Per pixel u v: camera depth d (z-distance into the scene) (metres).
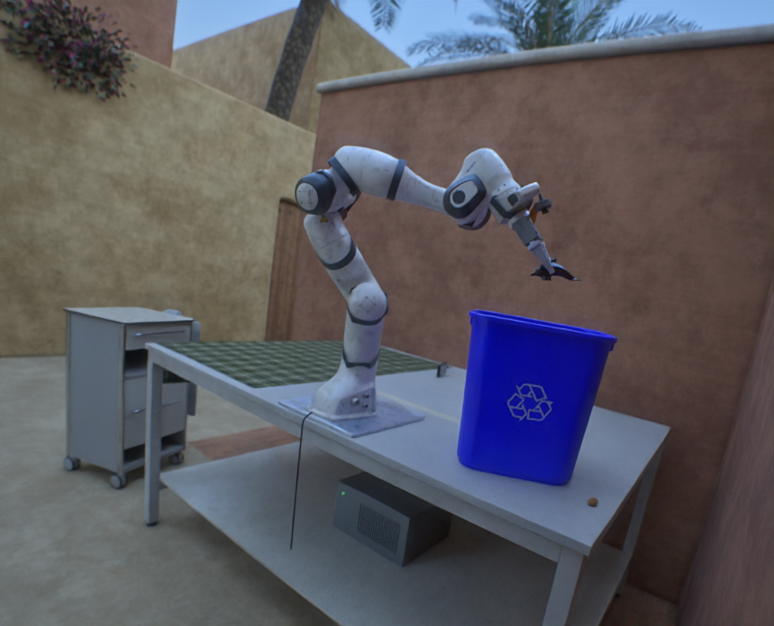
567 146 2.175
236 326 5.804
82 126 3.932
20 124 3.569
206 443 2.909
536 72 2.232
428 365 2.401
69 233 4.055
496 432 1.065
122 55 4.042
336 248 1.228
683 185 1.909
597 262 2.137
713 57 1.805
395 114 2.736
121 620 1.420
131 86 4.171
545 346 1.007
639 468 1.309
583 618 1.507
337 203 1.168
